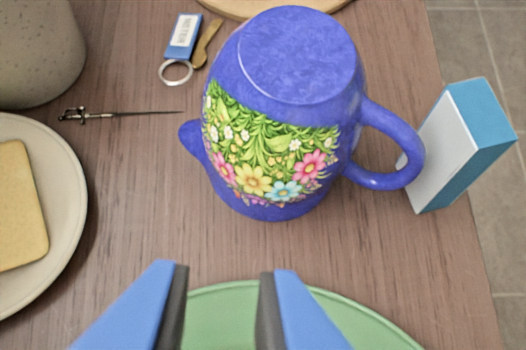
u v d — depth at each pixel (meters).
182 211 0.337
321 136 0.245
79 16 0.403
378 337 0.287
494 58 1.446
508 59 1.447
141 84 0.378
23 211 0.317
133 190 0.342
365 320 0.291
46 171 0.335
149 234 0.330
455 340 0.310
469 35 1.478
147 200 0.340
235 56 0.242
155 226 0.332
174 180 0.347
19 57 0.316
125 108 0.369
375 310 0.315
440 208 0.346
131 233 0.330
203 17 0.408
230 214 0.338
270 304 0.058
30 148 0.339
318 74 0.239
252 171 0.266
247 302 0.293
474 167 0.283
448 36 1.473
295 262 0.326
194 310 0.290
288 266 0.325
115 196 0.340
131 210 0.336
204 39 0.394
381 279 0.324
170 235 0.330
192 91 0.378
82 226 0.313
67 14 0.338
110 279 0.316
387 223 0.340
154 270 0.062
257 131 0.244
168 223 0.333
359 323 0.290
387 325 0.288
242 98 0.240
